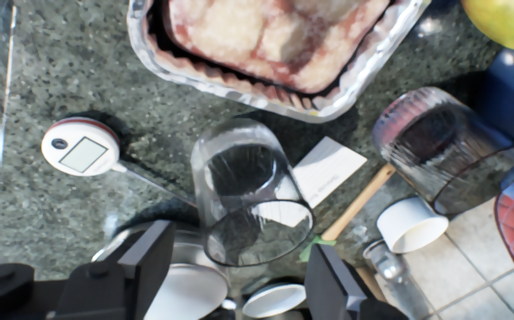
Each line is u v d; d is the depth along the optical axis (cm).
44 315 6.0
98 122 20.8
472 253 45.8
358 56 19.3
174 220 31.2
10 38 16.5
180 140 24.2
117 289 6.3
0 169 21.9
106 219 28.4
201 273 26.0
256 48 17.4
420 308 50.2
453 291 46.8
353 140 29.6
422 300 50.3
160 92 20.9
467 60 26.2
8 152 21.1
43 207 25.4
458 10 22.4
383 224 41.2
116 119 21.5
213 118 23.5
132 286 7.5
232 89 17.2
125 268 7.5
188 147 24.9
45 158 22.2
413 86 26.7
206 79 16.5
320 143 28.4
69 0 15.9
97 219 28.1
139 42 14.1
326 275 9.1
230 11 15.4
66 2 16.0
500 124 27.1
